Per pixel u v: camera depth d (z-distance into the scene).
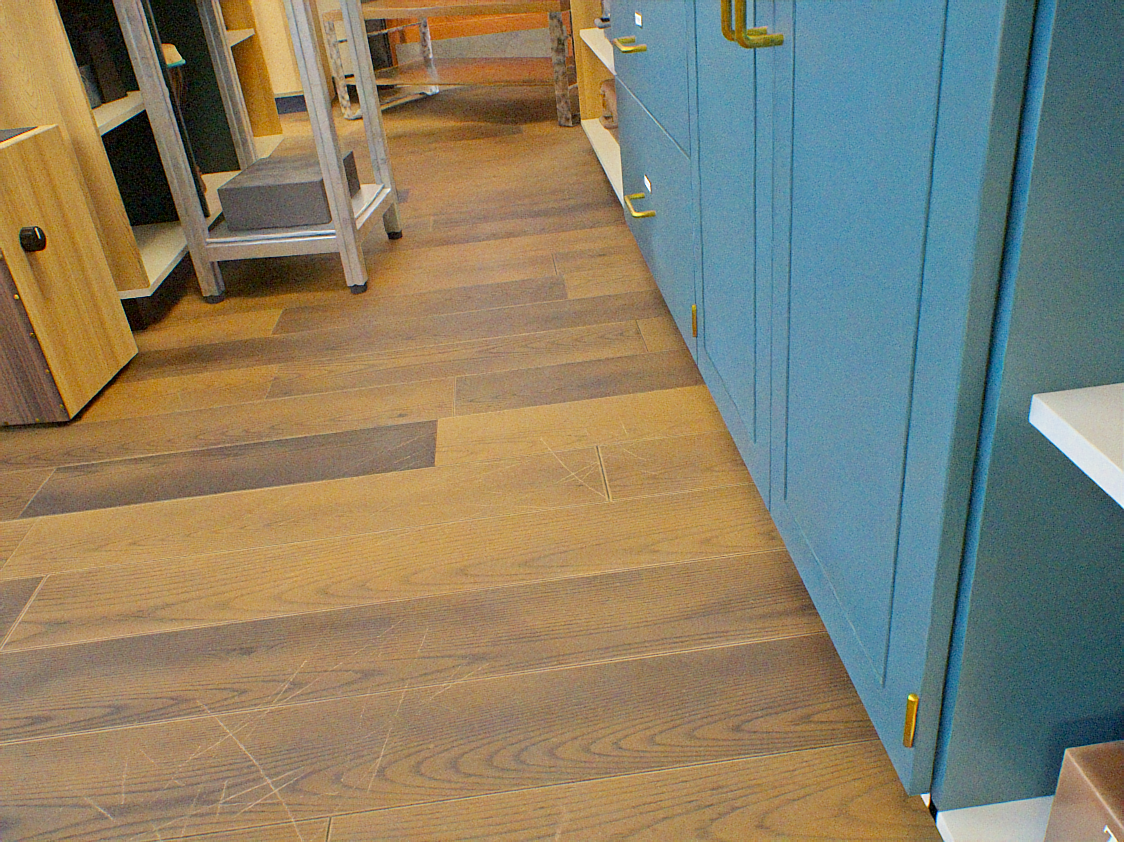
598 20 2.464
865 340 0.700
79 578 1.299
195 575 1.279
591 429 1.526
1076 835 0.634
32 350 1.642
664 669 1.039
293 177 2.188
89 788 0.970
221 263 2.503
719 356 1.251
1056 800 0.654
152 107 2.008
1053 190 0.491
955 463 0.584
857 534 0.775
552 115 3.830
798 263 0.844
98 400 1.811
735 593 1.139
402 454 1.514
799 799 0.875
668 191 1.487
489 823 0.885
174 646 1.154
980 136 0.493
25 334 1.627
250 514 1.401
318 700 1.049
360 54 2.308
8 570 1.333
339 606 1.191
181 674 1.108
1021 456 0.571
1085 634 0.648
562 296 2.056
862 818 0.851
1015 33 0.463
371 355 1.874
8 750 1.028
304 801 0.929
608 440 1.490
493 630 1.123
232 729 1.023
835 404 0.790
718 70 1.052
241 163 2.457
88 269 1.806
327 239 2.133
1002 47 0.466
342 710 1.032
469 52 4.864
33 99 1.838
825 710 0.965
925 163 0.562
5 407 1.699
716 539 1.237
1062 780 0.643
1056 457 0.574
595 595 1.161
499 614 1.147
